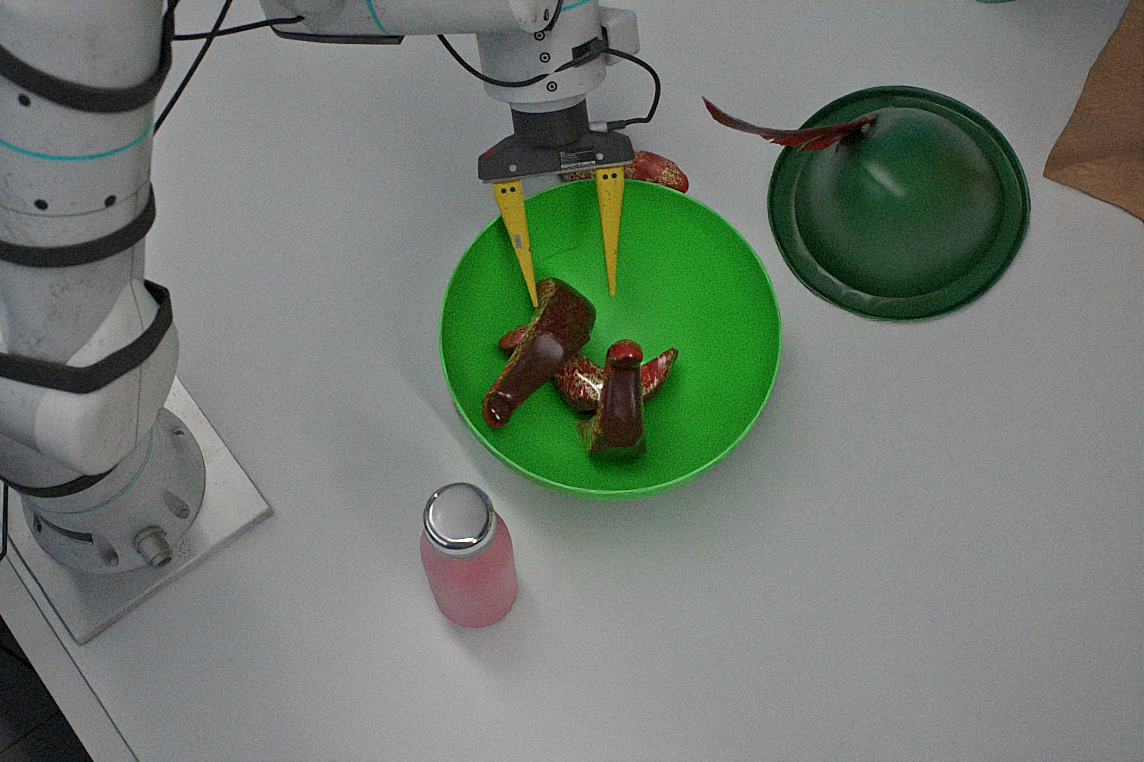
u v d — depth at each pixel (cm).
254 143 162.7
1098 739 141.5
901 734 141.9
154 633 145.6
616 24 134.8
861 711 142.6
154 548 142.2
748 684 143.6
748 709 142.8
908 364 153.9
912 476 150.0
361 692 143.7
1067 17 167.0
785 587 146.6
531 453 146.7
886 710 142.6
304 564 147.7
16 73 92.4
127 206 101.5
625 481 145.5
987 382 153.2
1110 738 141.5
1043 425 151.6
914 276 153.2
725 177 160.9
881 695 143.1
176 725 142.8
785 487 149.8
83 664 144.7
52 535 143.7
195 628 145.8
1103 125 149.4
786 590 146.5
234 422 152.5
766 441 151.4
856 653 144.4
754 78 164.7
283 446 151.6
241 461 151.2
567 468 146.8
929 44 166.0
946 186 147.9
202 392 153.6
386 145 162.5
